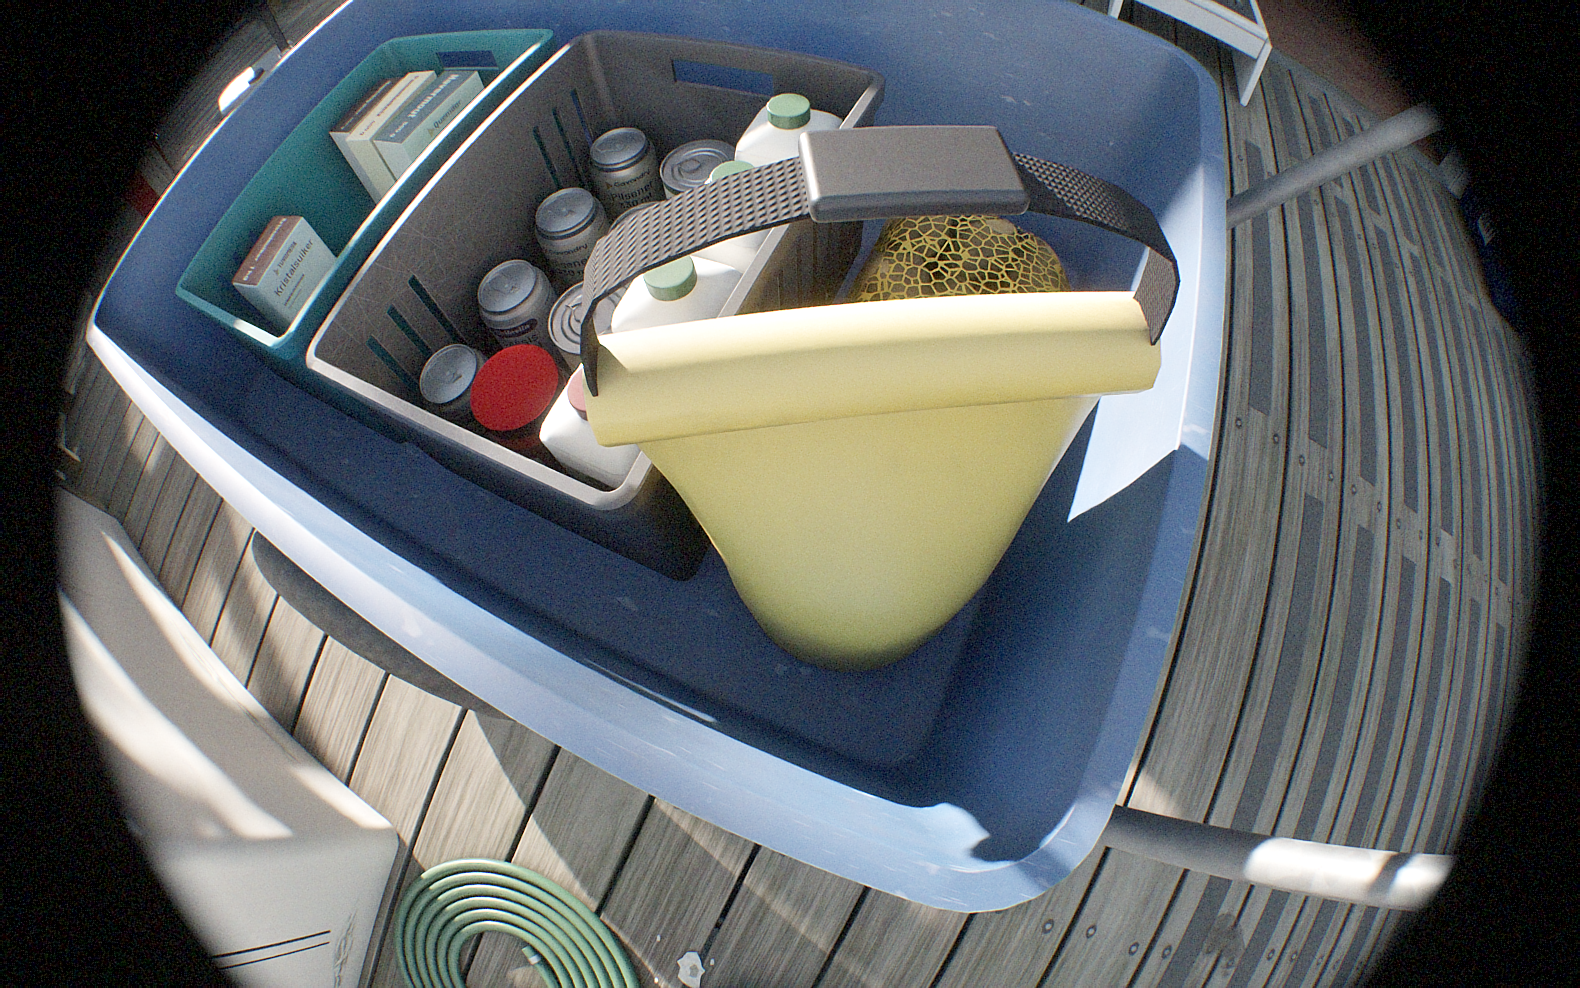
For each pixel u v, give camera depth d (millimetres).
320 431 615
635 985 676
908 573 315
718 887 740
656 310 417
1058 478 461
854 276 649
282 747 726
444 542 570
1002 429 270
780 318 235
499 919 704
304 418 622
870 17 483
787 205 159
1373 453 902
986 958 694
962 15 446
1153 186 444
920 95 546
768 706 520
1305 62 1374
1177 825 276
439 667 246
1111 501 332
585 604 550
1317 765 739
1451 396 945
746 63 488
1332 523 865
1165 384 308
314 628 851
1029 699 329
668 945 712
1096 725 238
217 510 927
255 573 882
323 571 260
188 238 457
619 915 726
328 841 589
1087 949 687
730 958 706
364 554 308
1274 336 982
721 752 287
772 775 281
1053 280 551
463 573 530
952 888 215
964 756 392
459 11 585
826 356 228
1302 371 958
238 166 481
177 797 397
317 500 403
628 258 173
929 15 459
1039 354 230
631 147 570
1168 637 243
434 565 461
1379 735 739
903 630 346
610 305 514
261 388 642
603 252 181
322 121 532
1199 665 809
